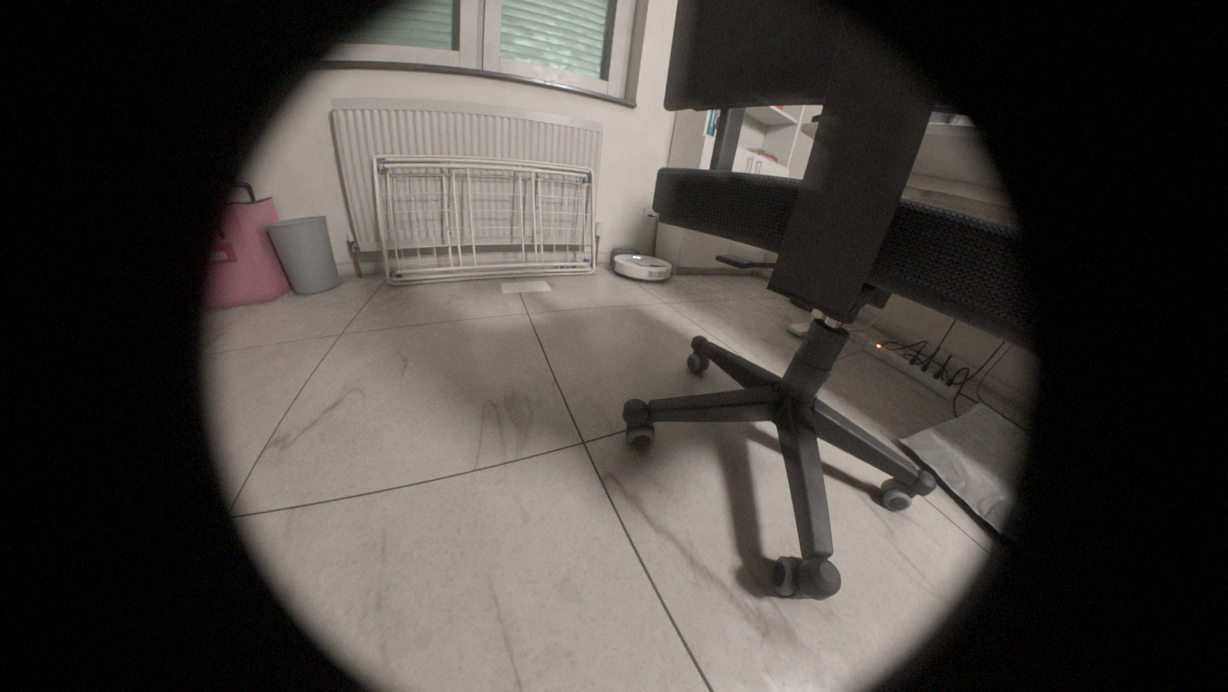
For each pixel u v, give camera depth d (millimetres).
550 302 1041
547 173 1148
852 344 1092
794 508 331
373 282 1050
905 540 352
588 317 962
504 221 1242
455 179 1052
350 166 836
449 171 1025
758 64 173
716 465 479
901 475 380
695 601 289
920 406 719
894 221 159
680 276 1644
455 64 933
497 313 907
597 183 1335
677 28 209
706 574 318
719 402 453
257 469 310
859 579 306
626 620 267
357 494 332
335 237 995
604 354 763
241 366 488
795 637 251
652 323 984
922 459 495
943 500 418
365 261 1110
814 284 195
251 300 756
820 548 267
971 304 137
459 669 201
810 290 199
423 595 251
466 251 1317
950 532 356
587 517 373
